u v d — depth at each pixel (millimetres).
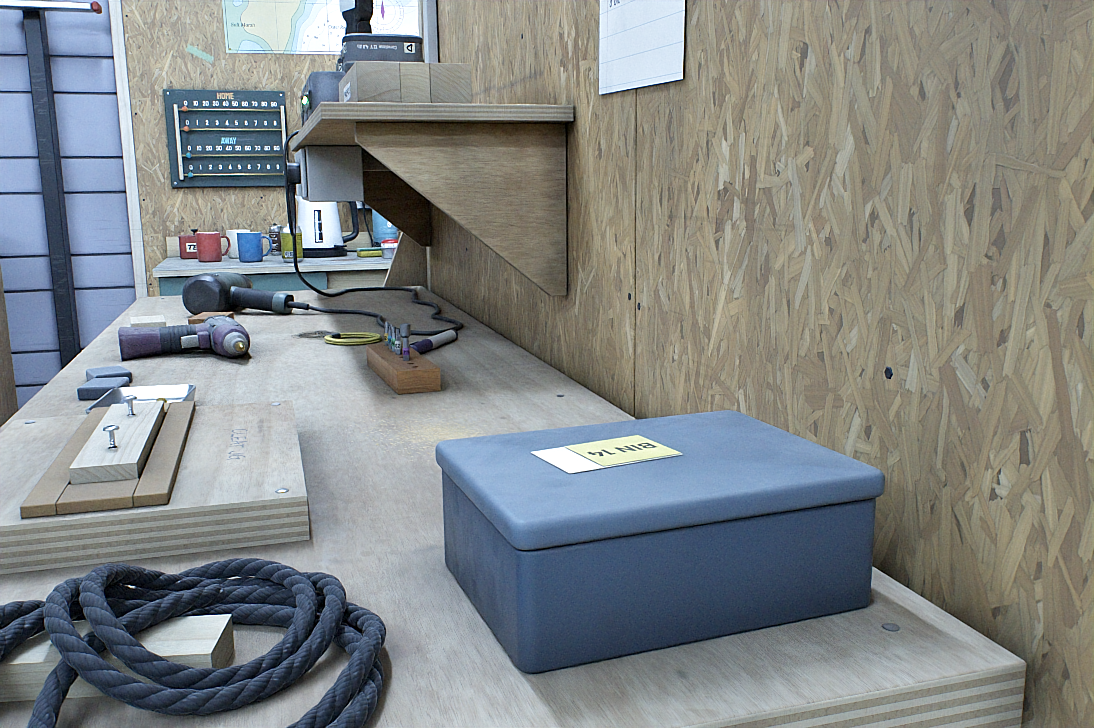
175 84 3282
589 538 438
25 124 3261
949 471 517
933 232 516
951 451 514
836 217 603
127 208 3400
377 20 3432
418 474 754
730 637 480
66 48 3256
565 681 439
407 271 2131
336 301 1870
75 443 711
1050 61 433
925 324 528
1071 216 428
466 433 875
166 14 3236
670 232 850
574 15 1061
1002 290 471
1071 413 435
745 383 733
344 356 1273
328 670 451
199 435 761
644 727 402
